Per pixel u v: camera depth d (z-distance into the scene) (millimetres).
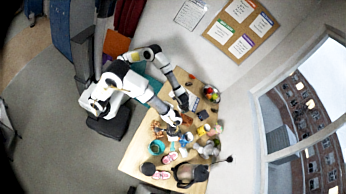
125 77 343
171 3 891
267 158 535
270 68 860
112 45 1154
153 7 944
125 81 340
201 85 1387
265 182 439
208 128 971
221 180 668
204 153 773
